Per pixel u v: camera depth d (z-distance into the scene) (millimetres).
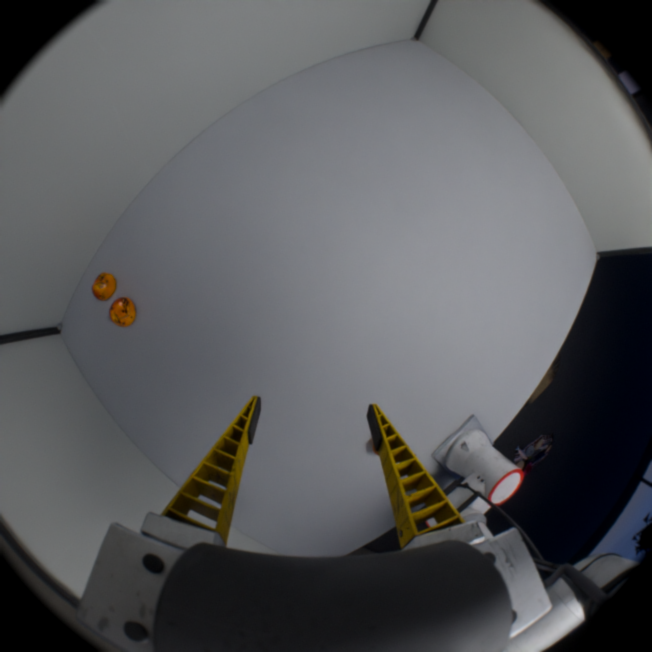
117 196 445
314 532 627
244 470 593
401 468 107
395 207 558
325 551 641
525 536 220
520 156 561
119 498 374
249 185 533
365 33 403
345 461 606
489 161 558
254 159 527
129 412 561
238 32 237
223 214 536
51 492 194
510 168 564
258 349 568
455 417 616
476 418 603
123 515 342
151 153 430
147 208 518
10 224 154
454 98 531
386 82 518
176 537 53
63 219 317
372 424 142
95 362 542
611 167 277
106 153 305
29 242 241
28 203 179
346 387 588
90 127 207
